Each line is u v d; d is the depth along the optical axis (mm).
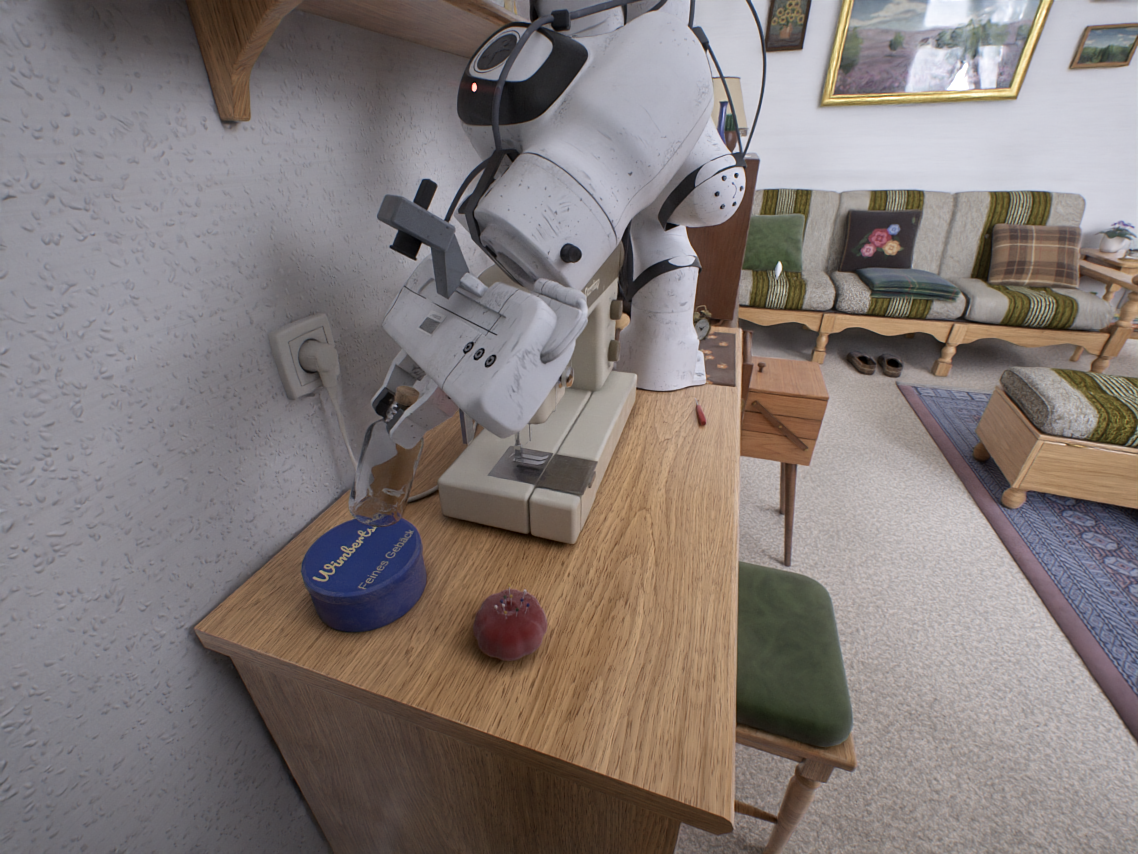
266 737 608
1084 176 2814
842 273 2947
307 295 568
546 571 532
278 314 534
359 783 575
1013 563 1537
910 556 1570
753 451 1413
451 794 504
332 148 571
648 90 297
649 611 484
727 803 345
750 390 1332
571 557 549
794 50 2956
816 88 3006
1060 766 1044
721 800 345
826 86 2949
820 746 697
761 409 1340
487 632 427
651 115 300
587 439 647
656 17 310
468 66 349
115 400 399
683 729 387
